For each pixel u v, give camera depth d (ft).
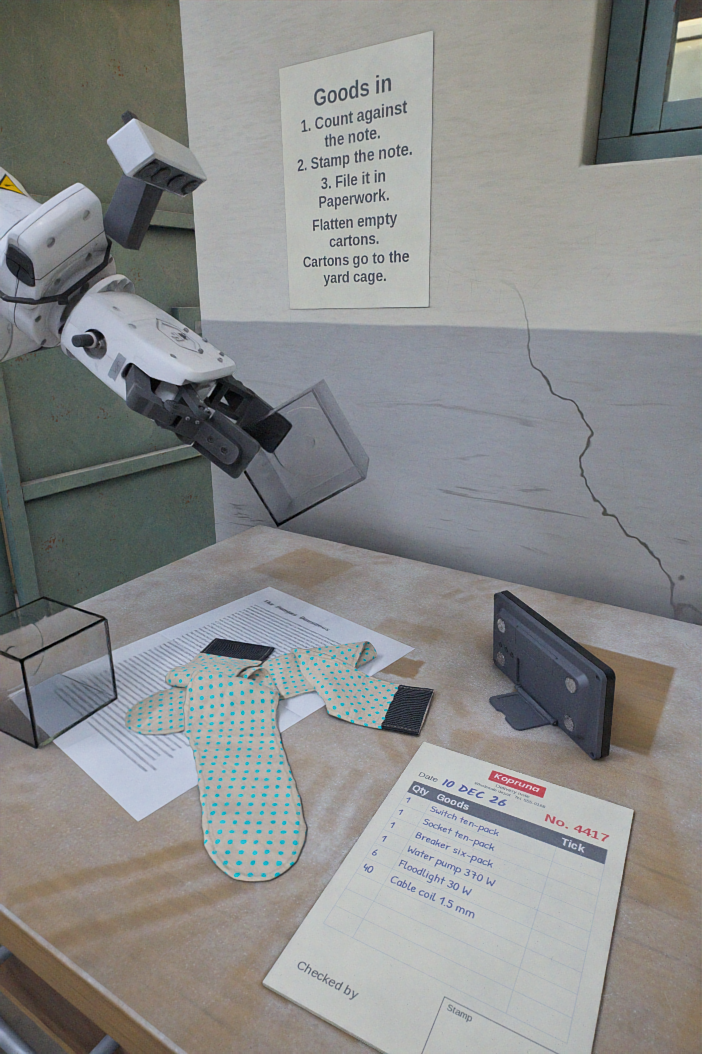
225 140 2.789
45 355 5.553
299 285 2.788
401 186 2.438
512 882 1.250
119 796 1.471
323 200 2.621
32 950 1.166
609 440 2.297
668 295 2.082
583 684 1.549
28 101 5.065
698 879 1.266
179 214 6.280
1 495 5.440
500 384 2.448
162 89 6.004
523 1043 0.982
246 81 2.661
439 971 1.086
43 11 5.034
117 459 6.342
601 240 2.139
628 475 2.295
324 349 2.813
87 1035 1.400
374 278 2.596
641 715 1.757
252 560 2.769
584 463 2.364
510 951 1.119
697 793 1.484
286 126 2.618
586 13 1.993
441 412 2.605
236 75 2.677
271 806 1.434
